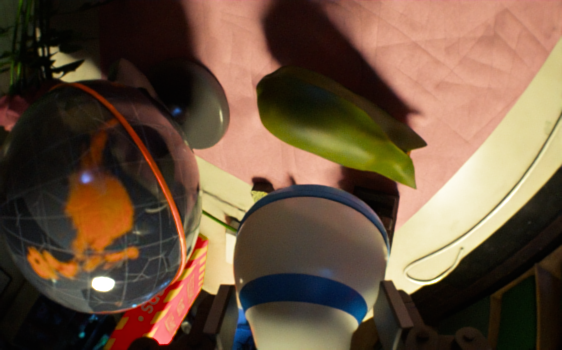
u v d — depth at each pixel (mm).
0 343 1479
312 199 137
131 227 166
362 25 213
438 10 179
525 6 139
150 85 277
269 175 364
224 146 361
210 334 102
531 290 1169
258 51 263
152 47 301
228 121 323
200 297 1820
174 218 195
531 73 169
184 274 477
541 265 1170
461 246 318
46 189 137
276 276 118
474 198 270
